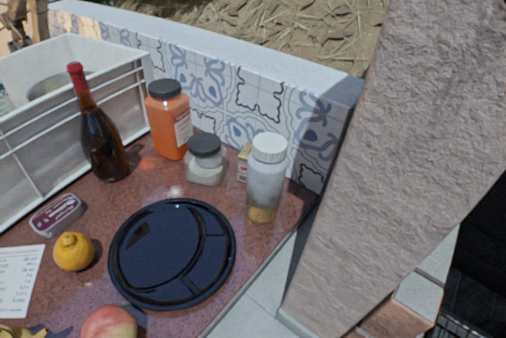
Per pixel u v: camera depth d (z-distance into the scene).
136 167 0.676
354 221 0.232
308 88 0.519
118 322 0.350
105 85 0.609
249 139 0.685
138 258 0.489
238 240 0.532
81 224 0.545
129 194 0.610
